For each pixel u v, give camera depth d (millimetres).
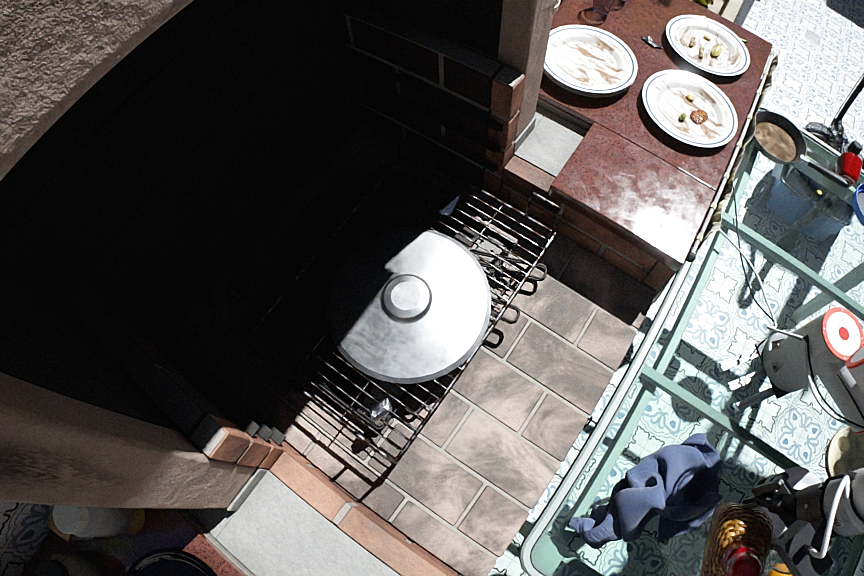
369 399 1030
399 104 1172
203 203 1006
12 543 695
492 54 925
